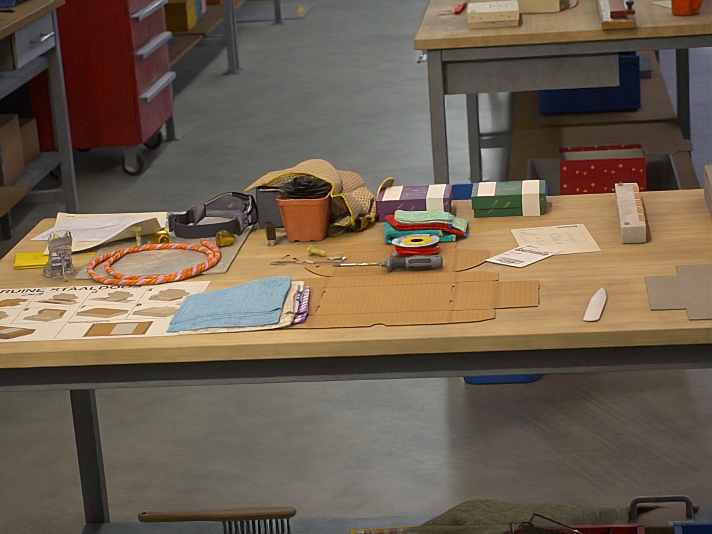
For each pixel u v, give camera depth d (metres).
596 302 2.672
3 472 4.496
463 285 2.813
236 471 4.392
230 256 3.068
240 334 2.662
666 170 5.661
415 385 4.889
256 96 9.211
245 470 4.394
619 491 4.112
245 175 7.491
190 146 8.134
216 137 8.286
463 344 2.583
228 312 2.716
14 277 3.053
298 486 4.274
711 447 4.322
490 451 4.398
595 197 3.291
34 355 2.656
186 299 2.839
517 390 4.795
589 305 2.665
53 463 4.530
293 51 10.515
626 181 5.187
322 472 4.347
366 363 2.639
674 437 4.399
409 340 2.590
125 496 4.292
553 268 2.874
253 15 12.010
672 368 2.593
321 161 3.301
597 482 4.170
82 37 7.437
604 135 6.703
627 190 3.202
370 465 4.367
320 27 11.352
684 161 6.221
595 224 3.111
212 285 2.920
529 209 3.195
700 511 3.379
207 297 2.811
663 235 3.013
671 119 6.916
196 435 4.646
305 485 4.277
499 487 4.183
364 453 4.444
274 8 11.613
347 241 3.121
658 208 3.184
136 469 4.451
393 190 3.285
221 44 9.880
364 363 2.639
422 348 2.591
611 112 7.106
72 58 7.467
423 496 4.164
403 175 7.285
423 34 4.958
